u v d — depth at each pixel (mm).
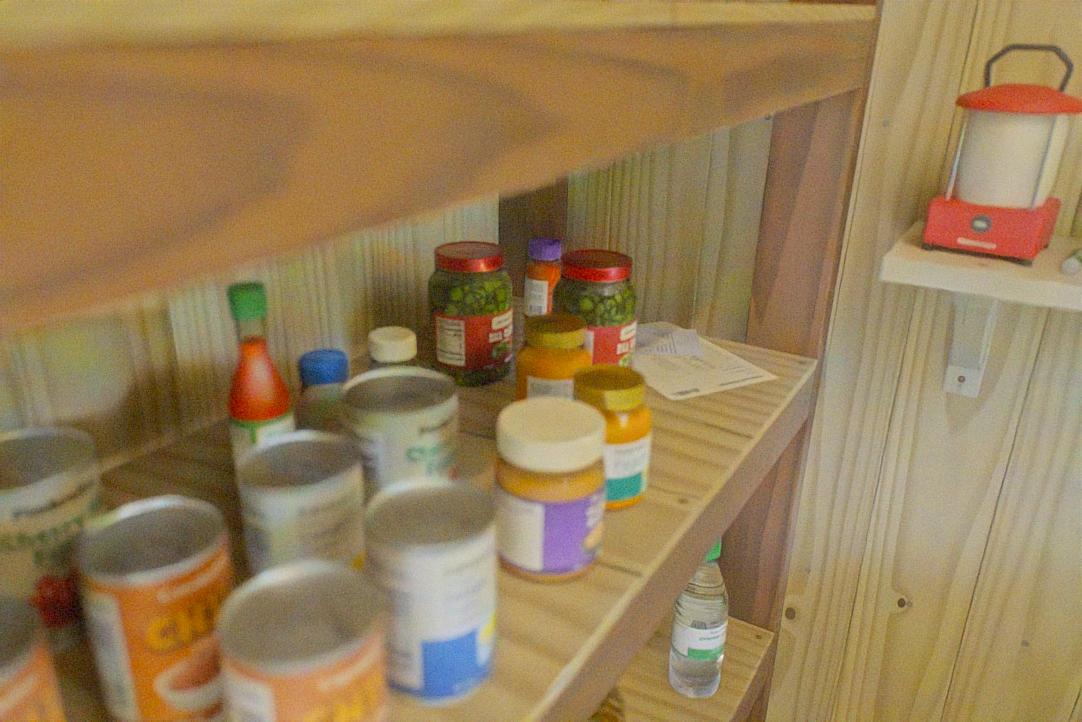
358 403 619
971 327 892
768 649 1164
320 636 400
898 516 1123
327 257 921
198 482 729
